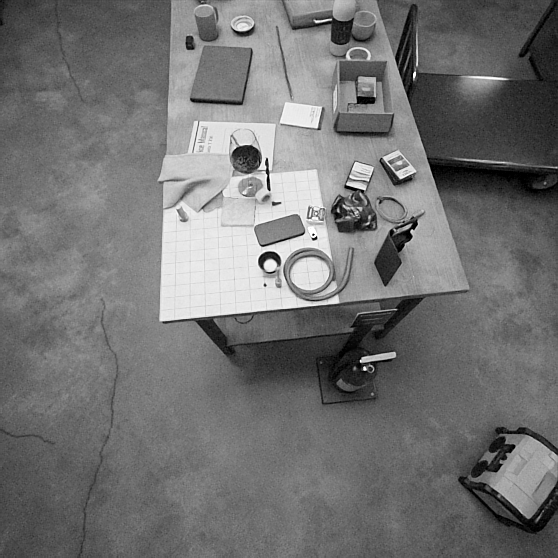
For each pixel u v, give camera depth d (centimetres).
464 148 187.8
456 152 186.8
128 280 191.4
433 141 189.8
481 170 218.3
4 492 153.7
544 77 238.5
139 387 170.0
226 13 151.8
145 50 262.4
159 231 203.0
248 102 131.7
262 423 163.6
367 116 118.5
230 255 107.2
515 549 145.1
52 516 150.2
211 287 103.2
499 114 196.8
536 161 184.1
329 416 164.6
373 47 142.9
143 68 255.1
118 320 182.8
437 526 148.0
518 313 183.1
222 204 112.5
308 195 115.4
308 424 163.3
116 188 214.8
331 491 153.0
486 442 160.1
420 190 116.0
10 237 202.1
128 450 159.5
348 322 160.3
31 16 277.4
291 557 144.2
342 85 134.4
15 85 248.8
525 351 175.6
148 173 218.9
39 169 220.6
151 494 152.9
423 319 182.2
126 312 184.5
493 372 171.8
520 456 137.2
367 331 127.6
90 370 173.2
